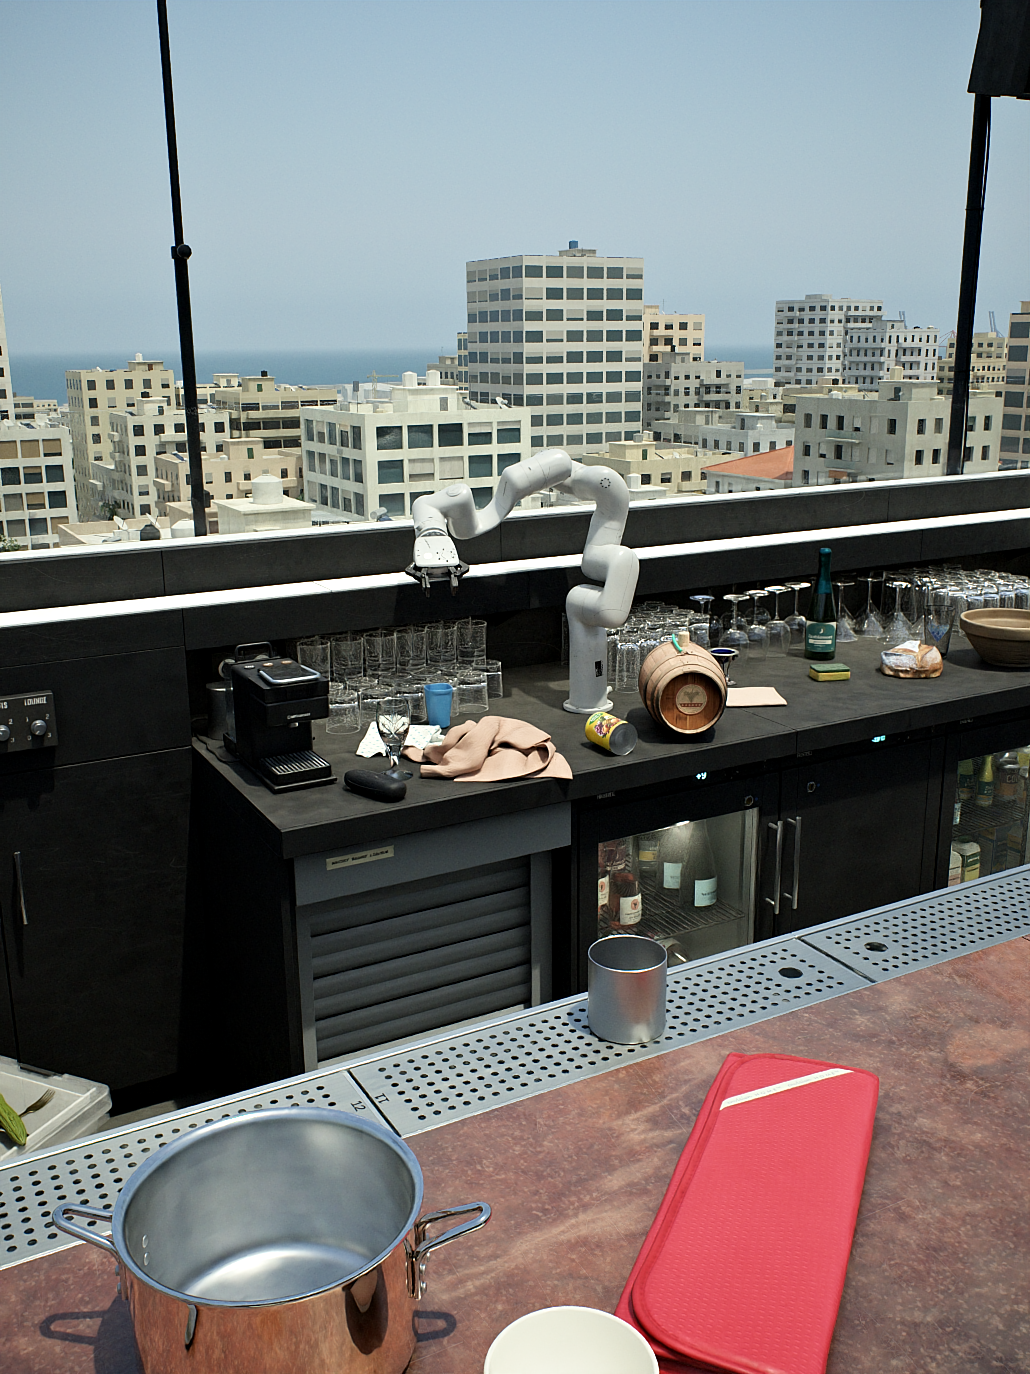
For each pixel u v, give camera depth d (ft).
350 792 8.743
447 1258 3.392
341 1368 2.782
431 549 9.684
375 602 10.256
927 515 13.693
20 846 9.320
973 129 13.857
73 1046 9.856
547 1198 3.625
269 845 8.332
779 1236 3.315
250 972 9.190
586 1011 4.648
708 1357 2.929
